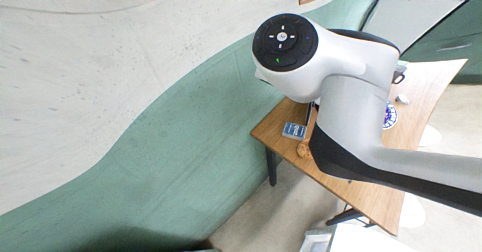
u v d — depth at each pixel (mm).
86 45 199
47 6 179
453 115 1359
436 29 1388
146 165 425
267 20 146
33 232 288
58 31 186
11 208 252
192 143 535
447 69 777
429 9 1344
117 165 337
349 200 505
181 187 602
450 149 1183
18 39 180
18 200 250
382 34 1534
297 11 553
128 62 253
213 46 402
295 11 545
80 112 228
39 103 203
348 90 144
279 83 170
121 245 471
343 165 146
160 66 324
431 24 1375
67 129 229
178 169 543
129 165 373
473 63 1435
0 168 222
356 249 404
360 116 137
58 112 214
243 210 1265
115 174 340
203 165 641
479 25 1334
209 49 399
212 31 370
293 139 698
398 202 453
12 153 218
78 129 237
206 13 321
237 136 718
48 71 194
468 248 892
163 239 681
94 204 326
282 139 706
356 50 126
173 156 497
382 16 1462
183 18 289
